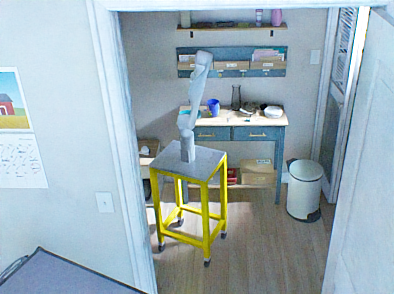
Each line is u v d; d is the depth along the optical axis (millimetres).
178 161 2852
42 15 1456
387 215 1314
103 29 1464
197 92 2695
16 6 1443
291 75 3370
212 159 2861
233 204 3682
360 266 1567
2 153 1764
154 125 3660
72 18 1457
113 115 1639
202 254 3209
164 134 3704
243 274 3039
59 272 1748
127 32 3234
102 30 1465
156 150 3576
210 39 3239
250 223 3477
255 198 3741
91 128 1688
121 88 1590
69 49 1517
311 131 3633
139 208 1901
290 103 3500
